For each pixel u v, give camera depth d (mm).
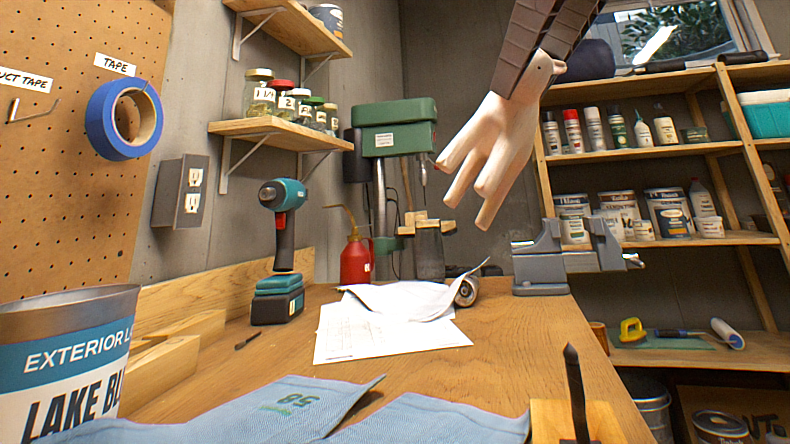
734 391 1864
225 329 799
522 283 902
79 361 356
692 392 1885
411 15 3005
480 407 429
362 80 1997
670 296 2160
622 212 2159
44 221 552
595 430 338
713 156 2243
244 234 981
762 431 1811
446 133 2664
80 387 353
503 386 472
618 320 2165
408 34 2957
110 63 672
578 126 2127
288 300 813
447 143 2641
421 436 369
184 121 847
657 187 2337
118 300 387
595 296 2217
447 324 712
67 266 572
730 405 1852
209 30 963
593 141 2089
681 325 2113
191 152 854
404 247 1406
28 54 559
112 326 379
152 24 767
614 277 2230
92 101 601
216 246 886
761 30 2511
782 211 2151
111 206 642
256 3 1033
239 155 1004
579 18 276
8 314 351
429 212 2518
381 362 568
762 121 1976
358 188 1741
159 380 529
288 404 455
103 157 639
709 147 1965
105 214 631
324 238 1375
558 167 2469
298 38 1256
